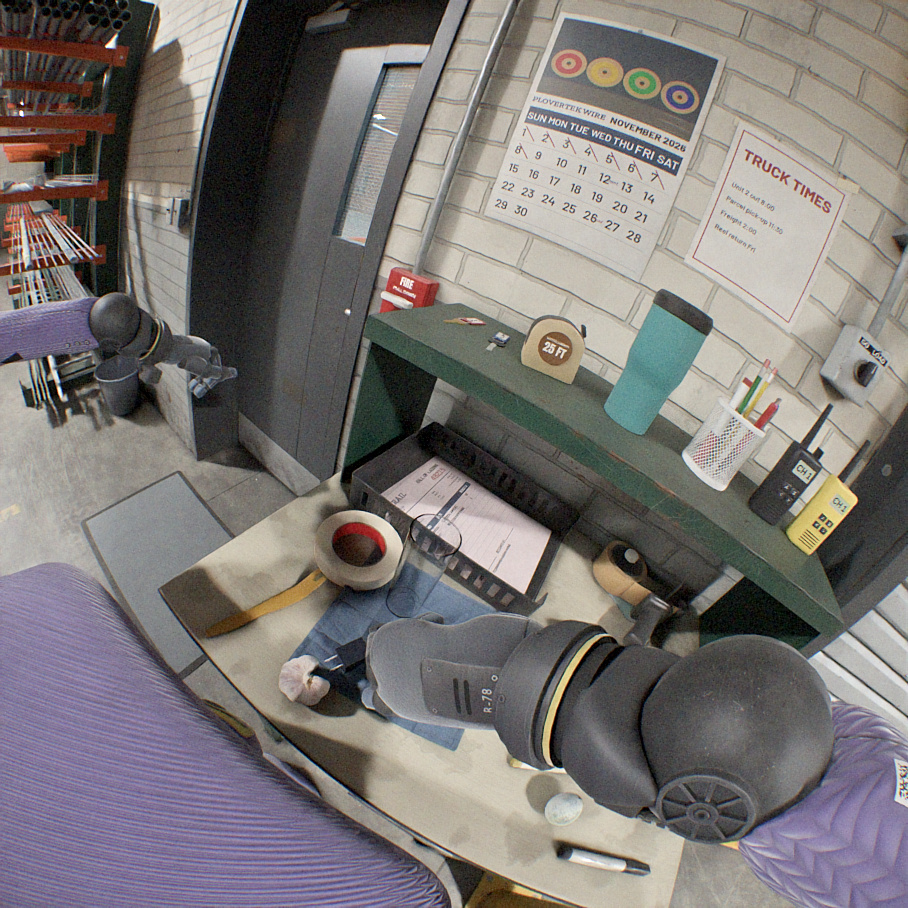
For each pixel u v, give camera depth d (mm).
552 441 400
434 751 337
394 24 639
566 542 693
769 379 359
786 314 387
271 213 1163
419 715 155
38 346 258
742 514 369
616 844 256
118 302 306
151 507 1369
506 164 528
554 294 592
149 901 52
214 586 410
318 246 1114
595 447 376
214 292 1286
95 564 1054
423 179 615
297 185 1055
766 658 68
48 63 607
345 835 132
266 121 961
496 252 612
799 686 55
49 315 255
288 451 1630
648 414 414
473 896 602
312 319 1251
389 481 674
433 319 523
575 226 522
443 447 817
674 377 377
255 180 1102
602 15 305
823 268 321
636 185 440
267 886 85
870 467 353
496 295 647
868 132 173
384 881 110
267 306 1355
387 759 316
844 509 301
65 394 1624
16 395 1417
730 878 570
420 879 120
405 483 678
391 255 720
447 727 365
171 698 157
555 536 692
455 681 142
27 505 1037
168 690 161
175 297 1286
